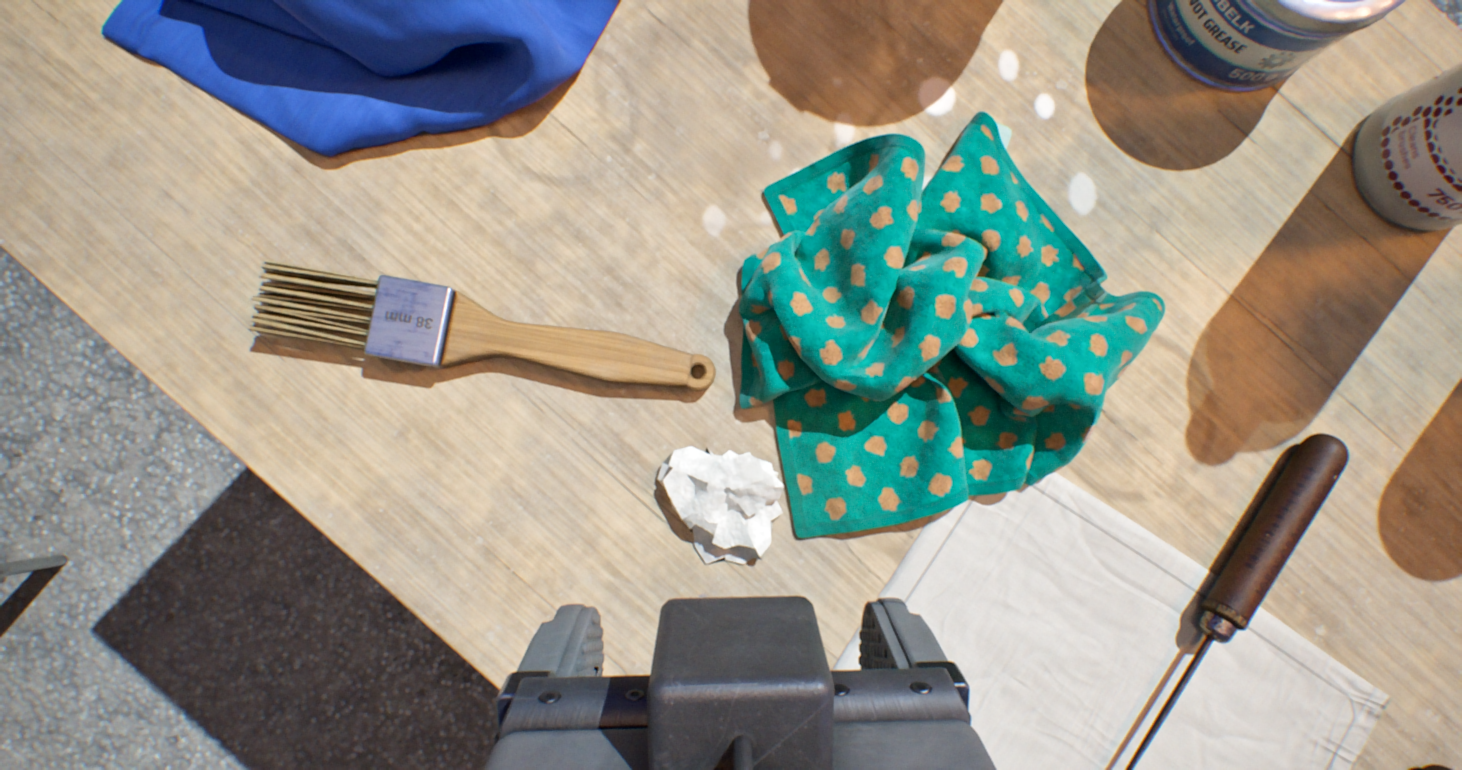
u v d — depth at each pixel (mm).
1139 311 390
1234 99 430
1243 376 420
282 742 1135
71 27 395
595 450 398
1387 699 413
